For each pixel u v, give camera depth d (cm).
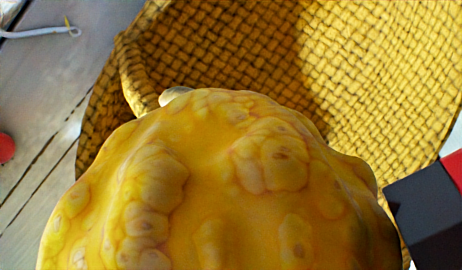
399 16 43.3
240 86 47.3
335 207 9.5
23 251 54.3
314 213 9.4
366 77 47.6
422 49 41.6
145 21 34.4
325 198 9.5
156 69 46.0
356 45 46.5
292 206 9.4
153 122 11.6
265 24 45.1
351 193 10.2
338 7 44.9
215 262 8.9
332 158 11.4
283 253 9.0
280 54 46.3
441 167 9.6
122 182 9.7
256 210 9.4
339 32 45.9
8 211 52.1
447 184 9.2
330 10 45.0
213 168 9.7
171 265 9.0
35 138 48.9
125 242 9.1
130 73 32.2
